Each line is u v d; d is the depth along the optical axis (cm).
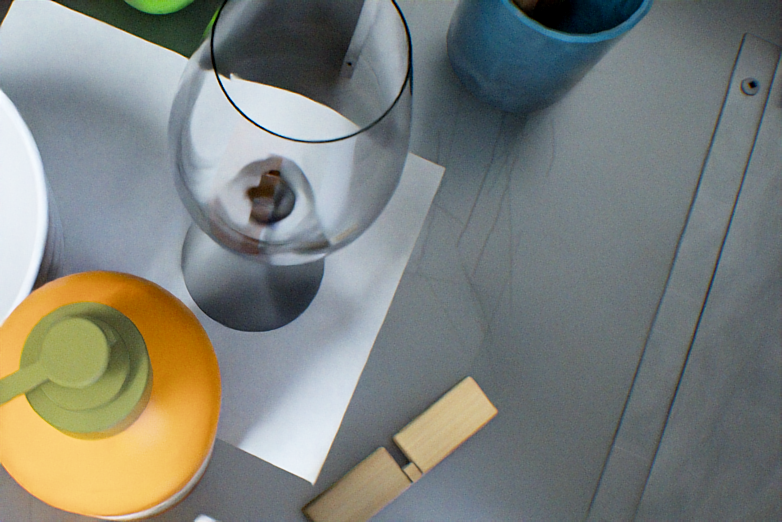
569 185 52.1
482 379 50.0
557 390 49.8
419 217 51.9
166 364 32.8
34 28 55.0
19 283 40.2
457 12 51.4
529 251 51.4
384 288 51.1
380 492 47.7
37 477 33.2
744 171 51.6
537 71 48.2
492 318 50.7
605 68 53.5
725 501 39.7
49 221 41.8
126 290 34.0
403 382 50.1
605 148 52.5
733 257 48.7
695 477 43.2
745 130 52.1
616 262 51.1
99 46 54.6
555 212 51.8
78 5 55.2
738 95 52.5
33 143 40.5
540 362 50.1
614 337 50.2
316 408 49.9
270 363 50.5
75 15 55.1
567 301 50.7
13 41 54.8
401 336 50.6
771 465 37.4
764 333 42.3
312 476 49.2
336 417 49.8
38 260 39.4
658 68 53.4
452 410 48.5
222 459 49.5
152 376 31.4
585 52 45.8
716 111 52.8
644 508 47.0
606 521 47.7
